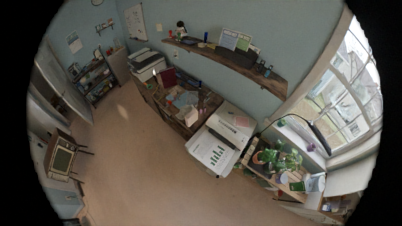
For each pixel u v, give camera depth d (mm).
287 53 407
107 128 1420
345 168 277
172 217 869
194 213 932
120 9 965
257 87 702
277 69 513
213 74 912
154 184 1091
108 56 1345
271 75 507
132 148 1316
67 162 528
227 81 862
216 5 445
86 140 1196
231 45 499
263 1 285
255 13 365
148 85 1011
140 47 1467
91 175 897
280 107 643
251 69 509
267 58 514
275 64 502
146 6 706
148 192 1015
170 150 1378
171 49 1026
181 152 1379
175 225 806
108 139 1316
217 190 1124
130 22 1079
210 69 893
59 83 559
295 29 288
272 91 437
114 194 869
